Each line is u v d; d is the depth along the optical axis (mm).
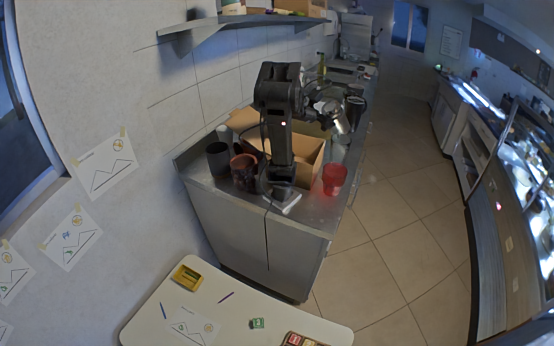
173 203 868
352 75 1578
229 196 734
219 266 1407
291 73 412
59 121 364
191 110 813
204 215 973
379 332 960
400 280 1216
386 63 4027
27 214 322
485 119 1317
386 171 2143
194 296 798
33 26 189
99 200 540
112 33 409
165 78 647
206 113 898
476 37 2359
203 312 743
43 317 309
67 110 378
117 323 640
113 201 592
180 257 994
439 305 982
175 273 839
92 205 518
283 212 661
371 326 1004
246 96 1130
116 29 413
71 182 438
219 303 778
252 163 727
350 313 1101
